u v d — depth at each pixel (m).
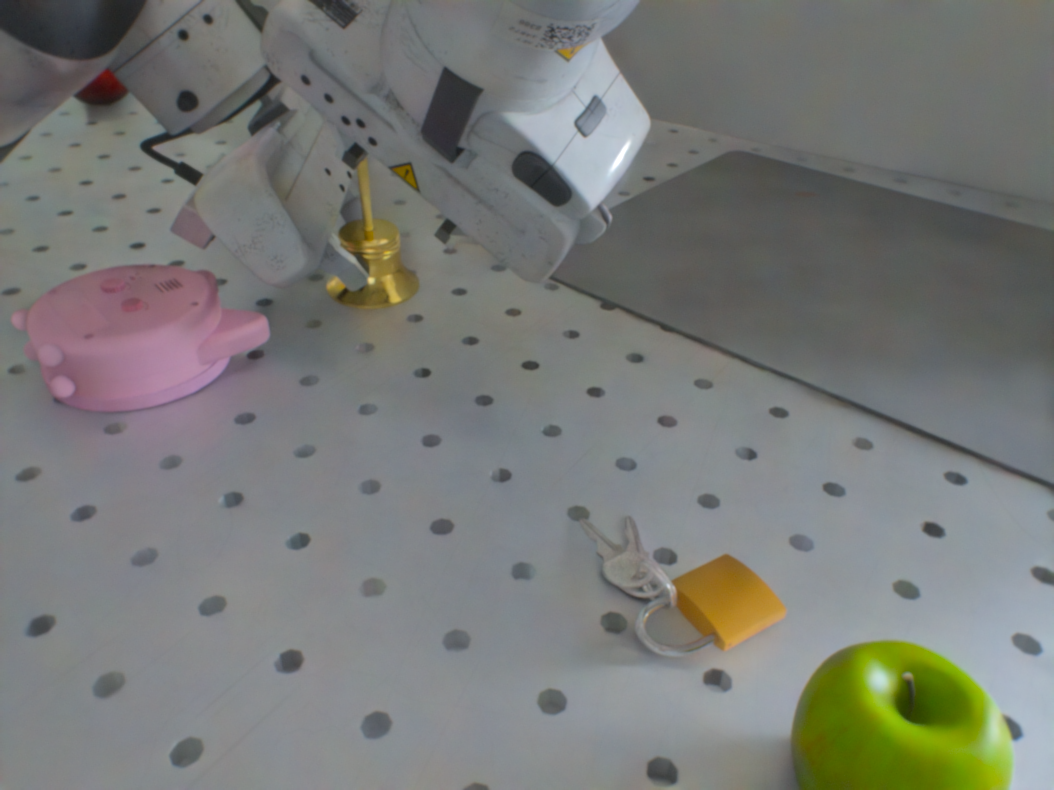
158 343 0.485
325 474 0.456
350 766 0.319
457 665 0.357
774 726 0.338
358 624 0.374
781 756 0.327
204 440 0.478
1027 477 0.469
